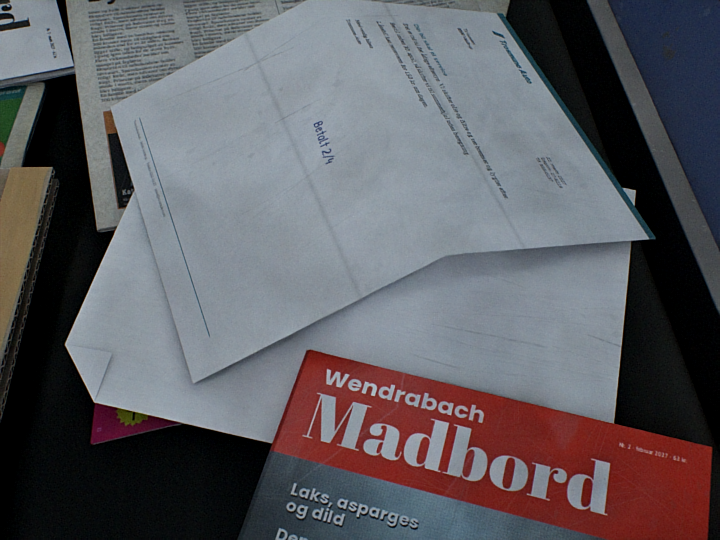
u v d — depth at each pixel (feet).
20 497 1.573
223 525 1.547
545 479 1.469
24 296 1.613
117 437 1.625
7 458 1.620
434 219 1.577
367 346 1.641
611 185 1.826
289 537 1.403
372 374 1.580
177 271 1.689
